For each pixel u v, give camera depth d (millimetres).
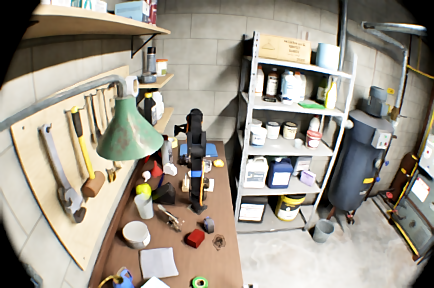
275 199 2383
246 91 1775
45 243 386
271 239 2002
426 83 1754
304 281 1518
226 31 1521
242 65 1628
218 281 744
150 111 1298
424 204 1485
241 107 1834
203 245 916
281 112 1885
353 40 1558
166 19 1430
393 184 2380
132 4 675
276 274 1614
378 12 1380
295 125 1792
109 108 866
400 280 1243
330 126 1985
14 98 289
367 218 2199
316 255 1781
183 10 1407
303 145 1725
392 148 2201
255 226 2042
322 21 1483
